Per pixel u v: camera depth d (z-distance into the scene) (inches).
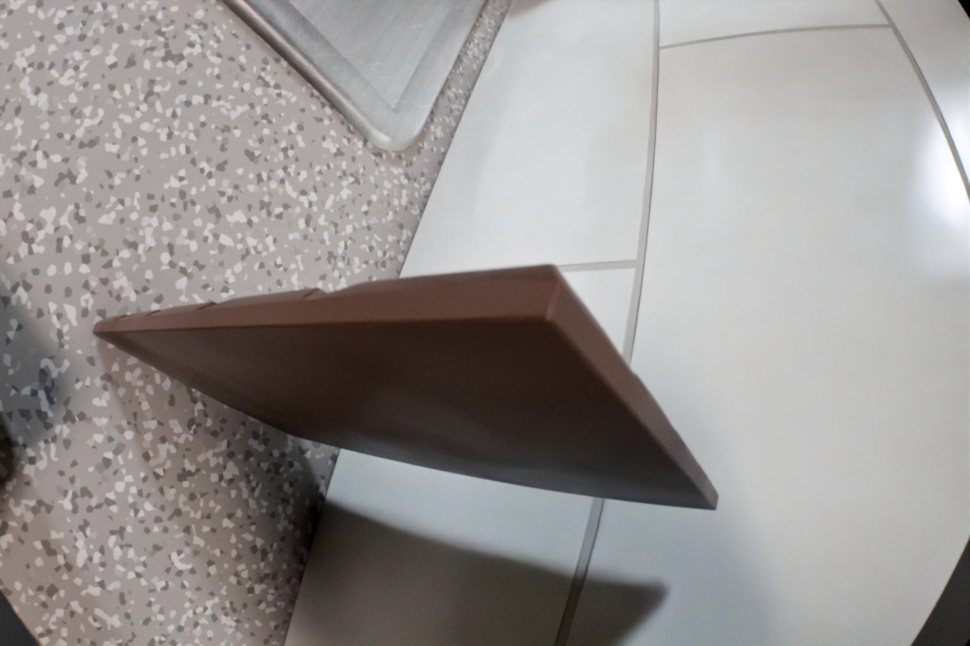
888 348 3.35
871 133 4.14
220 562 4.92
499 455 2.88
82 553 3.58
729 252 4.68
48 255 3.50
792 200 4.48
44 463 3.39
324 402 2.88
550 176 6.60
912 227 3.54
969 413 2.63
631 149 6.03
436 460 3.86
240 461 5.28
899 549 2.62
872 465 3.07
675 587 3.59
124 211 4.17
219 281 5.13
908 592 2.40
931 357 3.04
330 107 6.31
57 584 3.26
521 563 4.44
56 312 3.60
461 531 4.95
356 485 6.00
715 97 5.64
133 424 4.25
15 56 2.83
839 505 3.11
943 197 3.38
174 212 4.64
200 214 4.90
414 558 5.08
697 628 3.31
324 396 2.70
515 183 6.92
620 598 3.80
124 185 4.14
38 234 3.40
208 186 4.96
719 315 4.48
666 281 4.96
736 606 3.23
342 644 5.00
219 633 4.74
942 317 3.08
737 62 5.68
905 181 3.72
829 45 4.90
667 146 5.73
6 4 2.54
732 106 5.43
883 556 2.68
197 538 4.72
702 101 5.73
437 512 5.21
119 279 4.16
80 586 3.48
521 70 8.30
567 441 2.12
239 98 5.18
